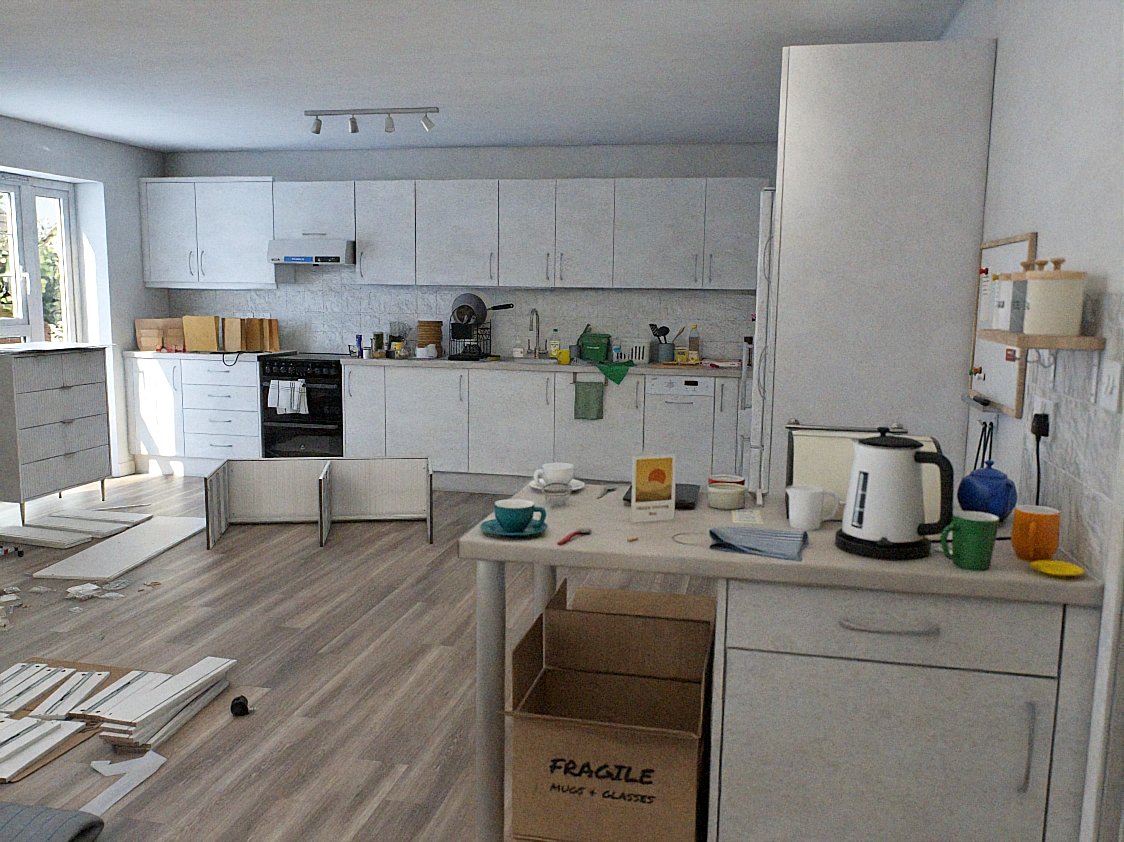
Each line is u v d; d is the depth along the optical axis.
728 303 6.622
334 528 5.633
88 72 4.580
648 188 6.324
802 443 2.227
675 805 1.944
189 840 2.462
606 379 6.289
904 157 2.846
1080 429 1.856
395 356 6.615
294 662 3.630
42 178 6.478
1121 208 1.713
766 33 3.715
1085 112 1.937
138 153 7.086
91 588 4.446
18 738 2.923
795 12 3.429
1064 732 1.762
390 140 6.595
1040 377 2.141
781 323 2.986
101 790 2.698
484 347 7.035
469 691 3.392
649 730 1.822
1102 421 1.738
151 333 7.096
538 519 2.115
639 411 6.274
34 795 2.667
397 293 7.120
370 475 5.776
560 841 2.011
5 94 5.152
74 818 2.422
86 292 6.876
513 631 3.990
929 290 2.882
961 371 2.894
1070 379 1.930
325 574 4.737
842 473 2.147
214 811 2.599
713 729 1.902
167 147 7.092
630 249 6.404
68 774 2.783
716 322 6.657
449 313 7.056
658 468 2.101
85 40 3.971
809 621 1.832
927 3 3.300
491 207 6.564
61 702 3.202
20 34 3.889
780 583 1.834
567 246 6.490
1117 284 1.716
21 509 5.551
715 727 1.900
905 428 2.951
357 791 2.712
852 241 2.909
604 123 5.794
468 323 6.525
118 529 5.439
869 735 1.838
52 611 4.152
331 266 7.201
